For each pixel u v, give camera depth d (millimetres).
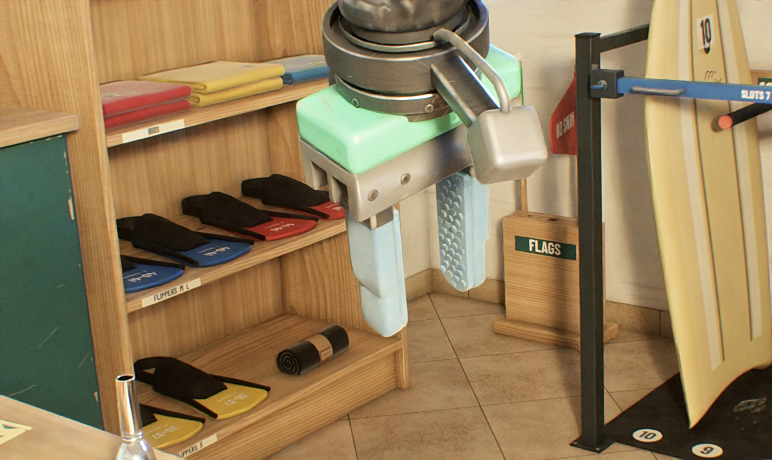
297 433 3080
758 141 3206
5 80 2600
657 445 2934
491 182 406
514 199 3818
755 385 3227
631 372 3373
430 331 3751
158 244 2897
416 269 4035
